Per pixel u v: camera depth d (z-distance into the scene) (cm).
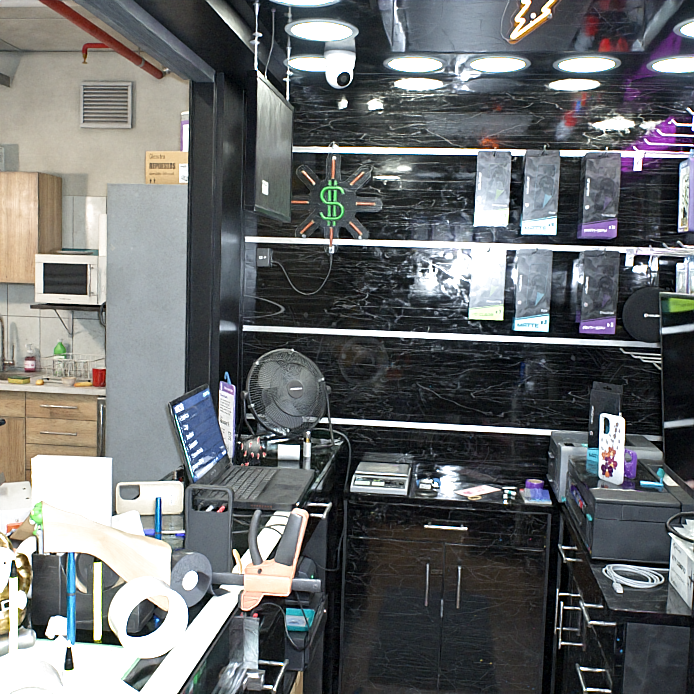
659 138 253.9
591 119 255.9
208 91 246.8
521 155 259.3
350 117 264.9
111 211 295.4
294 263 271.1
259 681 142.2
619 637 165.7
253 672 144.1
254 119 197.0
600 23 229.2
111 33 435.1
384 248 267.0
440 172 262.8
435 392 268.9
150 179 298.9
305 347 273.0
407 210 265.1
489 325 265.0
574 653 214.1
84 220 481.3
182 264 293.8
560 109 256.7
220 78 246.4
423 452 271.1
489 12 232.5
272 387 248.5
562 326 262.2
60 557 119.2
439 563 252.1
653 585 176.8
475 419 268.1
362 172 262.6
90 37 444.0
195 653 113.4
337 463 272.7
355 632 257.3
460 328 266.2
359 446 273.5
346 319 270.5
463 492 256.8
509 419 266.7
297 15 205.6
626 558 190.6
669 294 149.4
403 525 252.5
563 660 232.3
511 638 251.3
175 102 469.2
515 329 253.2
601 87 254.7
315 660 254.5
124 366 299.6
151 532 162.2
